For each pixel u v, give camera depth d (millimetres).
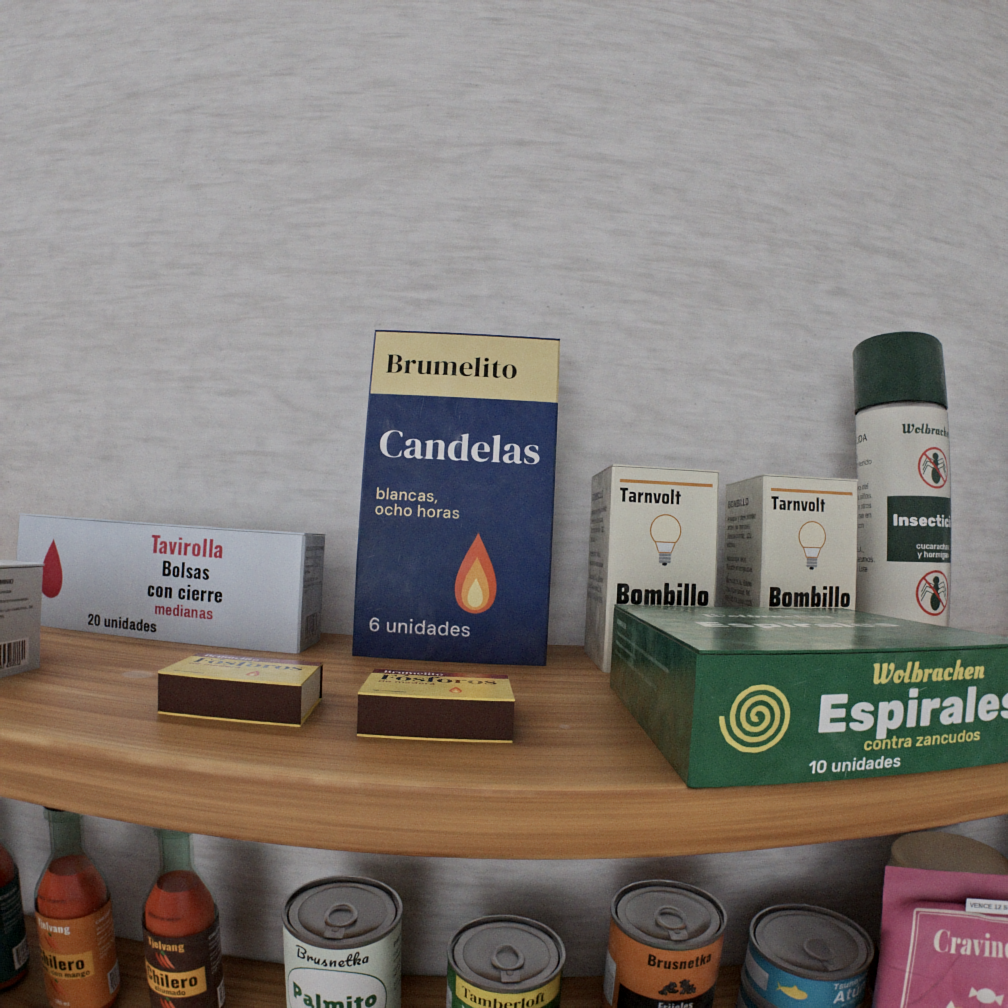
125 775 148
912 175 457
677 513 323
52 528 311
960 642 168
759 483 334
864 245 446
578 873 390
